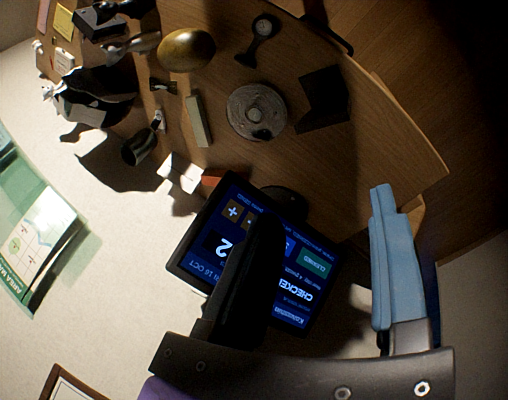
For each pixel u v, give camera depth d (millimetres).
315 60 267
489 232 1111
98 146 447
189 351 61
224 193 340
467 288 1083
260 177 442
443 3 478
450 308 1126
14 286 190
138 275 371
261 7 232
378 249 72
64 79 238
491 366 536
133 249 391
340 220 451
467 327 896
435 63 694
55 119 397
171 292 390
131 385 247
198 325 80
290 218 370
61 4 238
